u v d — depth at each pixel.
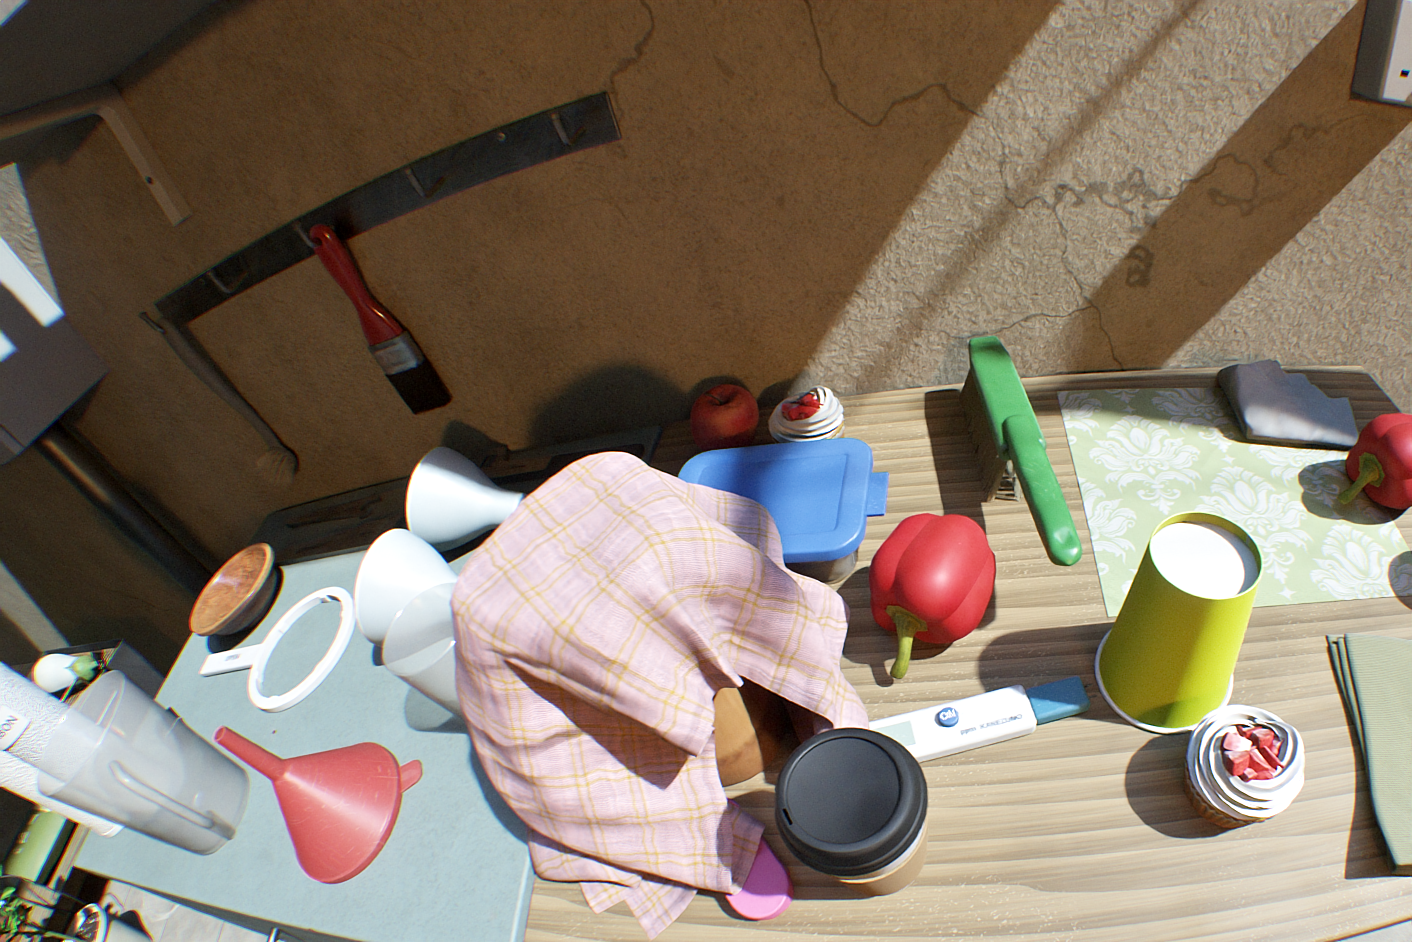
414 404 0.555
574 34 0.344
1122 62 0.394
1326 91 0.397
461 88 0.354
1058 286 0.547
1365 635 0.389
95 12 0.154
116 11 0.167
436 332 0.514
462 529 0.499
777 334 0.569
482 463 0.600
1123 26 0.372
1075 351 0.602
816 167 0.452
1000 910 0.316
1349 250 0.510
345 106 0.336
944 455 0.544
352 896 0.327
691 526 0.269
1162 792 0.348
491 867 0.343
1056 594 0.443
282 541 0.594
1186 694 0.344
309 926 0.311
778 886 0.315
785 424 0.523
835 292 0.541
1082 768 0.362
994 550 0.472
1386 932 0.909
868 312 0.559
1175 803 0.343
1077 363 0.613
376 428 0.586
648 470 0.288
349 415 0.566
